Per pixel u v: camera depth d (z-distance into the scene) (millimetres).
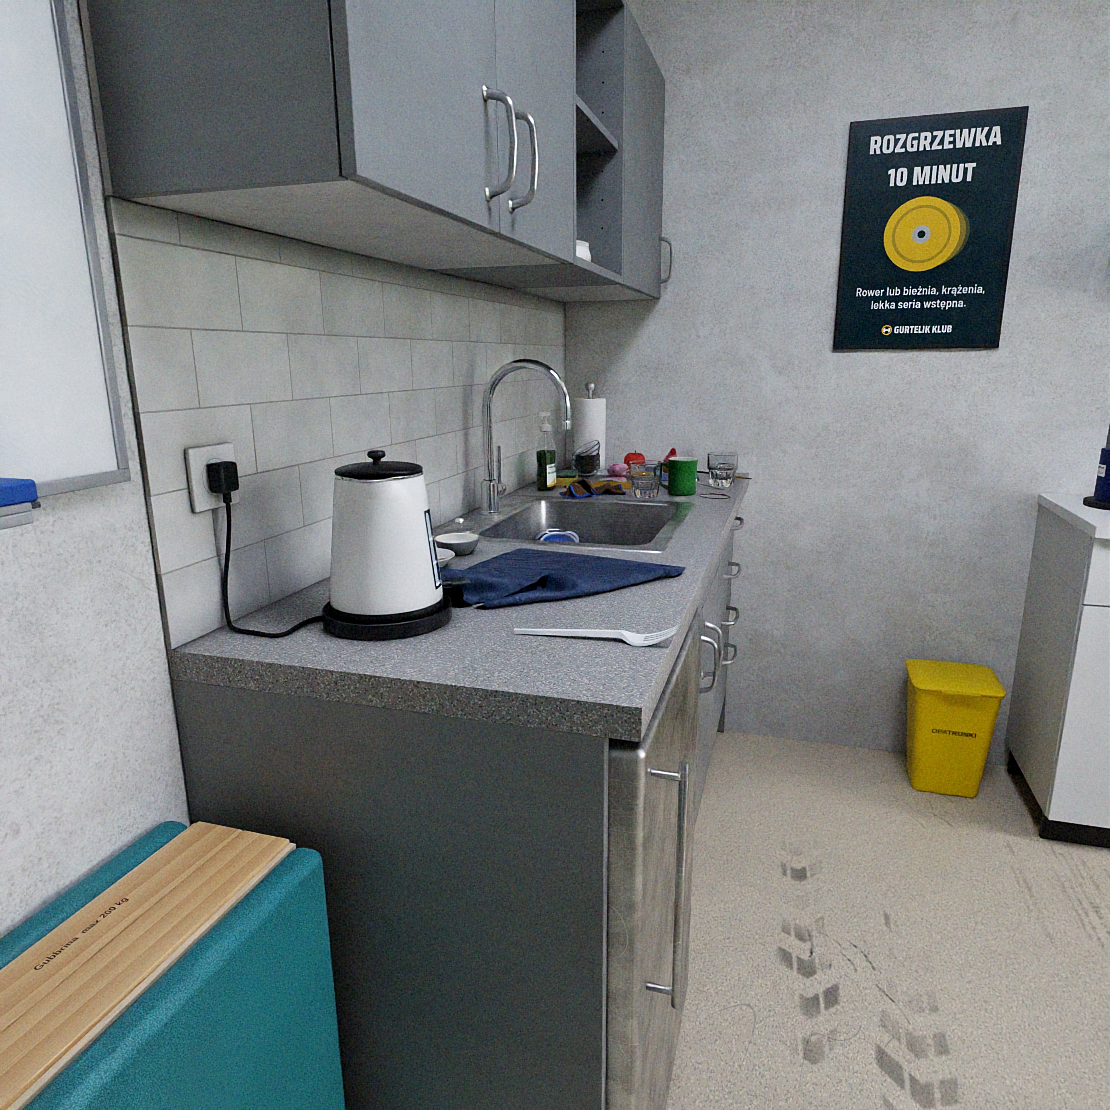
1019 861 2007
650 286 2277
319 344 1260
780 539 2514
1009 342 2199
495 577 1198
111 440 882
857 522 2432
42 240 788
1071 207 2084
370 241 1210
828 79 2178
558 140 1380
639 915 916
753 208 2310
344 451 1350
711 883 1932
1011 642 2383
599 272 1710
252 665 965
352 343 1352
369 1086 1079
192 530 1019
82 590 877
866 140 2173
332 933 1032
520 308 2138
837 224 2256
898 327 2259
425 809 938
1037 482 2260
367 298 1389
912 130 2136
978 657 2421
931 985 1614
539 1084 988
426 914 976
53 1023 690
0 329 752
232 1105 802
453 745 905
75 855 890
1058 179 2078
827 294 2306
